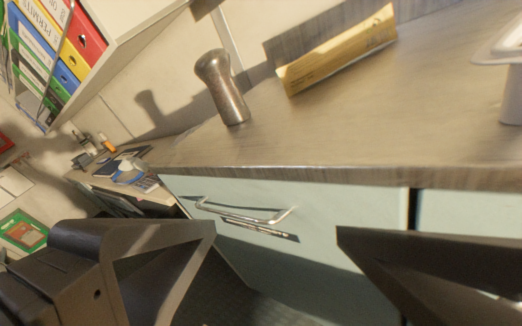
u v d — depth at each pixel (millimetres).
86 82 537
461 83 152
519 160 99
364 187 157
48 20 434
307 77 273
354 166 146
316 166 165
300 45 369
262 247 360
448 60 179
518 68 98
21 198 1572
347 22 314
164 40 536
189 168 292
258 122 281
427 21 251
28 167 1521
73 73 574
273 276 444
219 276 816
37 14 441
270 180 216
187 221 63
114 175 782
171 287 54
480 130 119
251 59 445
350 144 163
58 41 471
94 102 1052
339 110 205
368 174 144
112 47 381
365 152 150
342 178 158
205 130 368
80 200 1748
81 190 1621
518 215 114
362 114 183
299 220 237
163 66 604
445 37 207
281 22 368
